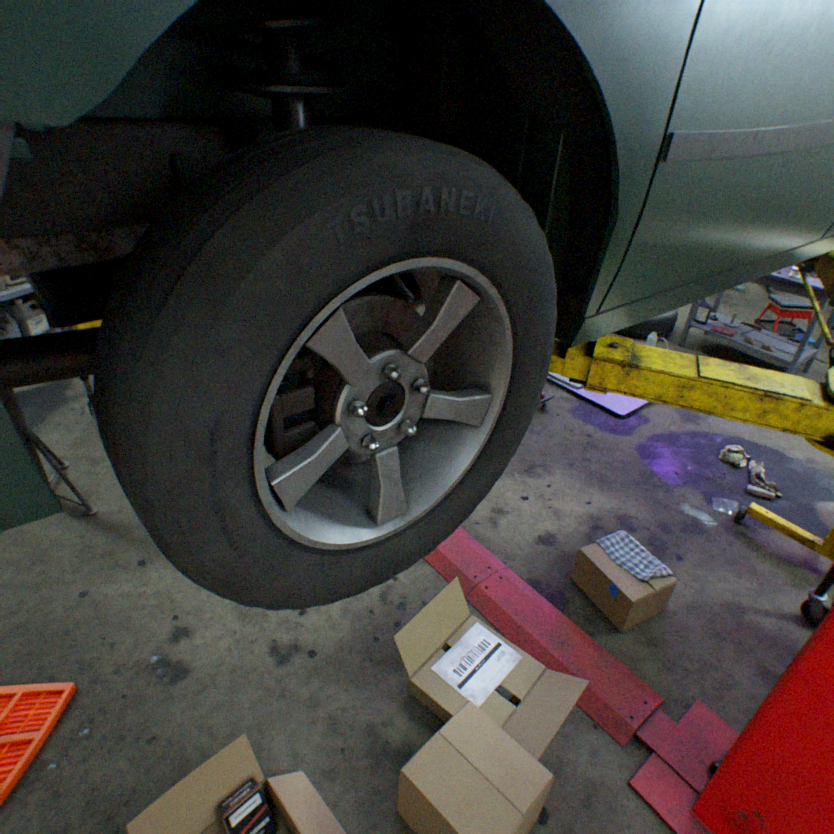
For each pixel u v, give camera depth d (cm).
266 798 167.5
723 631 231.6
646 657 219.3
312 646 214.8
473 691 194.2
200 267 50.6
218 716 189.3
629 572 231.2
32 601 223.3
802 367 460.8
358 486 90.8
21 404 343.2
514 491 301.0
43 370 82.6
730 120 88.9
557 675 198.4
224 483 59.6
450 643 210.0
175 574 239.9
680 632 230.2
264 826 157.1
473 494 94.4
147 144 72.5
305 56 70.5
